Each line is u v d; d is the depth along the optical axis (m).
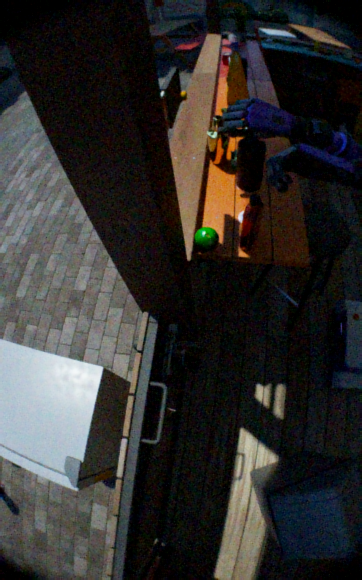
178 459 1.507
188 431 1.576
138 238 0.556
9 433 0.829
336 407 1.531
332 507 0.647
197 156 1.092
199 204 1.000
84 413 0.854
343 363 1.406
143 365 0.771
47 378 0.912
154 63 0.324
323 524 0.647
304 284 1.898
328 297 1.840
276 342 1.752
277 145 1.171
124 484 0.633
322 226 1.213
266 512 1.029
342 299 1.657
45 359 0.942
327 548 0.597
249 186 1.014
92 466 0.858
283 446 1.477
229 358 1.741
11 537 1.241
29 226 2.384
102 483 1.463
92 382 0.896
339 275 1.901
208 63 1.624
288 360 1.697
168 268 0.651
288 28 4.433
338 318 1.618
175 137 1.167
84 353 1.838
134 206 0.469
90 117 0.305
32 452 0.799
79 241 2.228
